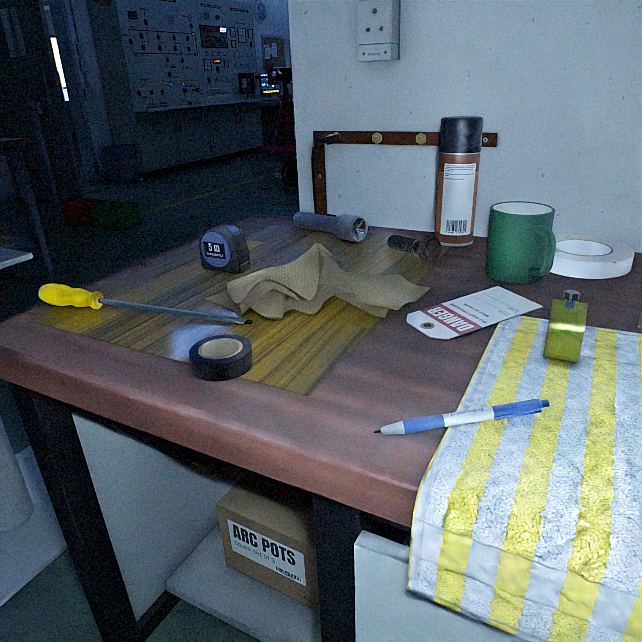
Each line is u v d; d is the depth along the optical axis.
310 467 0.394
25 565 1.177
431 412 0.432
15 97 4.796
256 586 0.945
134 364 0.526
